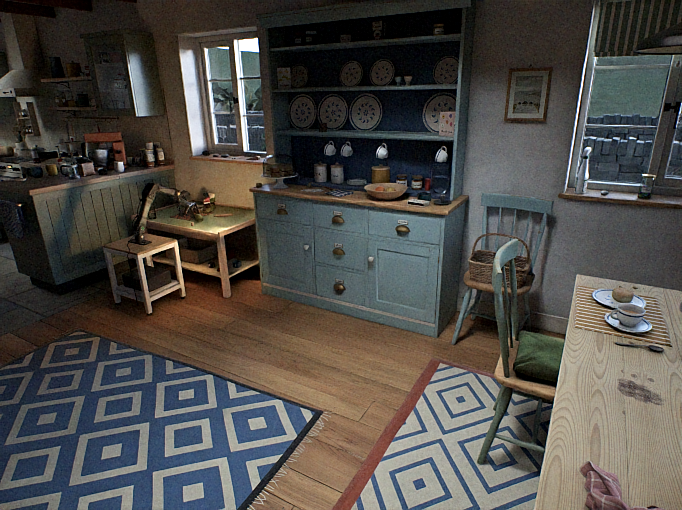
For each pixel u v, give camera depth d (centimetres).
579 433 106.3
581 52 241.8
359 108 314.9
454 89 280.0
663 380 124.9
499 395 217.9
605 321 156.9
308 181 340.9
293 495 179.1
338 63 313.6
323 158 344.6
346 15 277.9
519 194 281.6
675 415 111.4
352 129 324.4
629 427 107.8
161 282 339.6
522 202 275.7
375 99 306.8
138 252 311.8
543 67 253.1
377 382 248.6
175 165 433.3
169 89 405.7
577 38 240.7
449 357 270.7
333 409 227.9
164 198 431.7
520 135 270.4
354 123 318.1
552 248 282.0
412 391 239.7
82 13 432.2
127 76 381.4
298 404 231.3
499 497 175.9
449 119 270.9
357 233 297.2
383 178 309.1
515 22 253.0
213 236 340.9
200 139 422.3
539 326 300.3
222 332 303.5
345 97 319.2
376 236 290.5
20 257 370.1
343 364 265.5
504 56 261.3
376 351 278.3
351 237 300.5
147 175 410.5
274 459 196.4
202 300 351.1
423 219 270.0
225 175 404.1
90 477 188.0
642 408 114.1
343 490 181.1
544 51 250.4
